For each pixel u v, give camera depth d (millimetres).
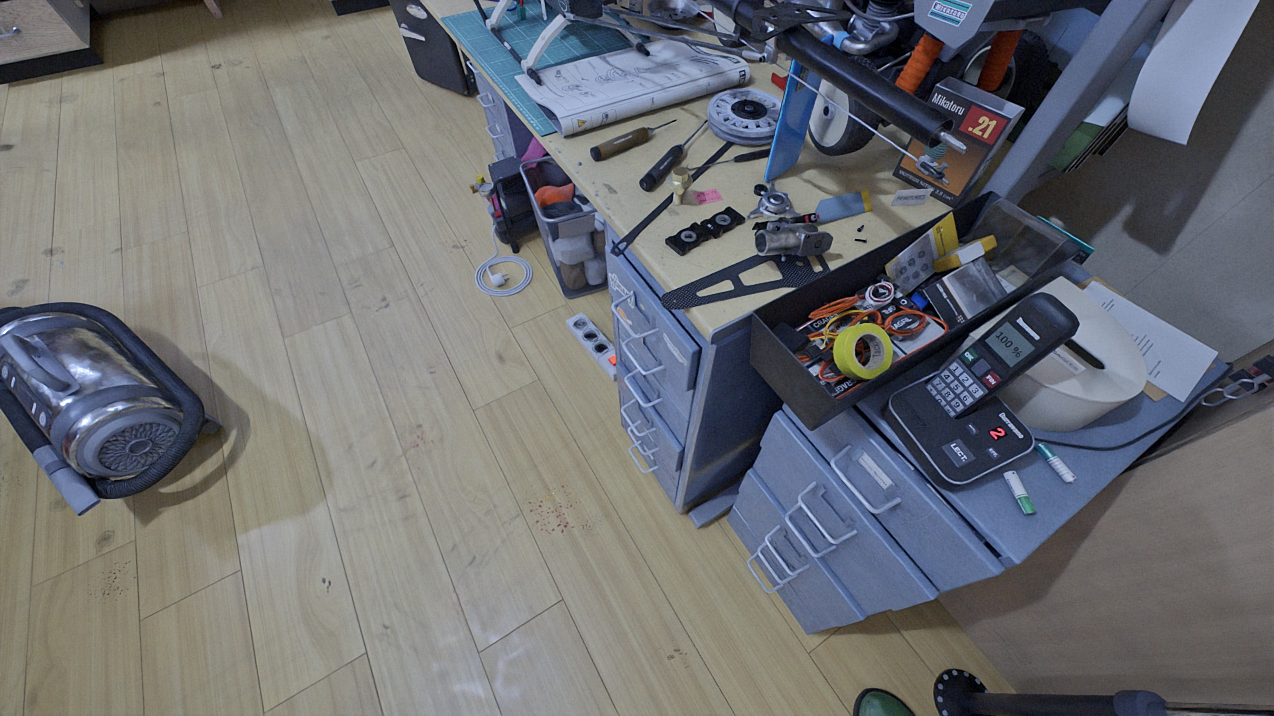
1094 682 744
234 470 1196
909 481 506
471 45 856
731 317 531
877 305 572
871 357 501
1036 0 465
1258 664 539
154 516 1131
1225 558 522
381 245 1636
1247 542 499
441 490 1178
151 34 2424
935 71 606
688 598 1057
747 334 597
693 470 917
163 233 1649
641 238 597
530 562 1091
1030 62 623
